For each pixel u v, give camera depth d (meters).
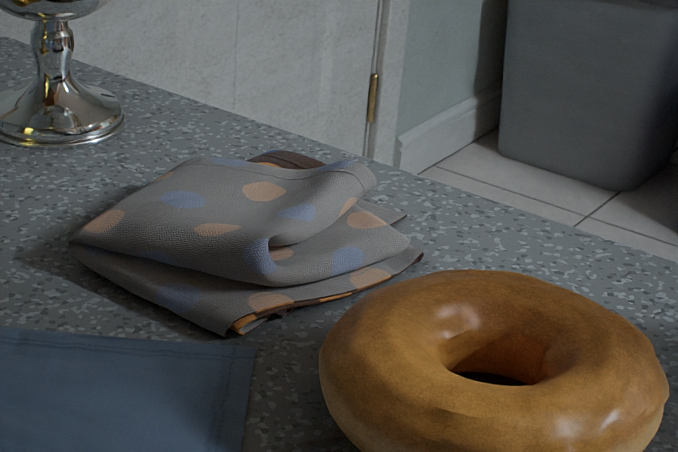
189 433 0.416
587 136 2.472
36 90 0.594
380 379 0.394
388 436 0.386
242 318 0.461
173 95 0.645
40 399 0.427
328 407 0.408
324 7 2.093
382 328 0.414
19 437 0.409
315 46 2.111
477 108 2.621
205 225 0.486
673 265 0.530
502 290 0.439
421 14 2.323
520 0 2.415
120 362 0.447
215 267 0.470
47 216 0.533
